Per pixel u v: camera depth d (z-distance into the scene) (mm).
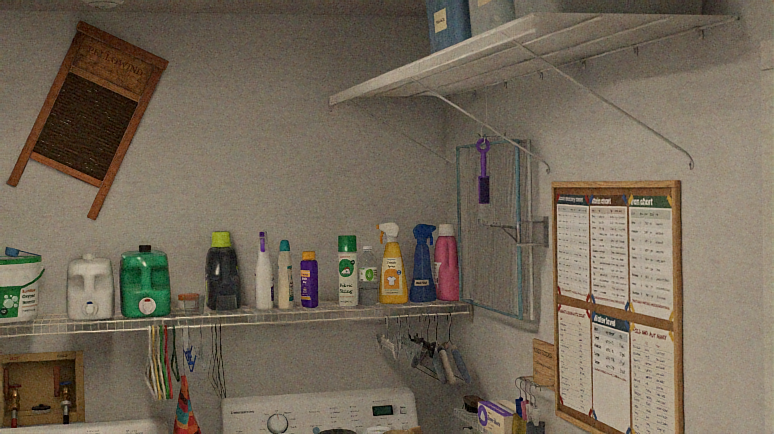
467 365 4065
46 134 3908
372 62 4181
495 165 3609
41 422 3933
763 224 2177
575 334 3082
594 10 2228
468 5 2785
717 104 2352
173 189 4023
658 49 2595
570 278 3105
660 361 2608
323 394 3973
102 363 3981
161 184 4013
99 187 3944
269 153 4100
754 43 2211
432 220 4250
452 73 3343
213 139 4052
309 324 4150
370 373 4209
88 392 3972
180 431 3653
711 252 2392
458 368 3825
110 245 3977
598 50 2821
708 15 2246
